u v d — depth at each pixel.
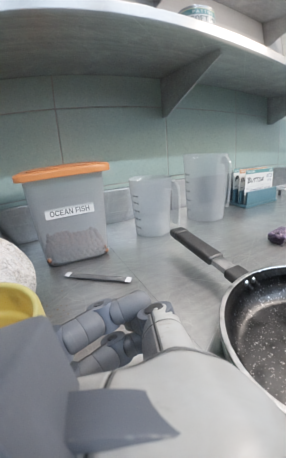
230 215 0.567
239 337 0.196
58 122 0.462
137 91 0.520
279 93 0.645
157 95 0.547
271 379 0.150
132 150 0.565
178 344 0.074
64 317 0.251
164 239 0.452
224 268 0.260
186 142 0.633
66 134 0.479
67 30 0.248
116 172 0.564
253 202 0.625
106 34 0.277
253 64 0.407
